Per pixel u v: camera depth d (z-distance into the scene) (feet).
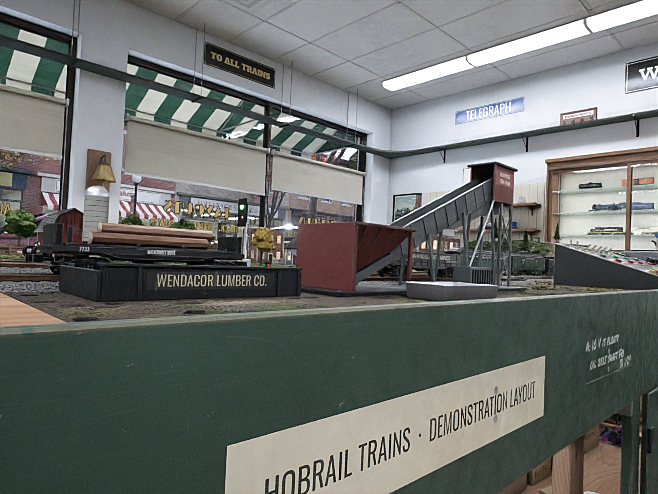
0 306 1.038
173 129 15.753
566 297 2.093
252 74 17.618
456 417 1.445
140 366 0.760
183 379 0.813
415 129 22.384
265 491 0.937
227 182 17.341
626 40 15.451
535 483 5.052
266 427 0.939
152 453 0.776
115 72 13.620
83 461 0.702
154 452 0.778
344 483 1.097
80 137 13.512
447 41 16.075
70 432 0.689
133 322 0.756
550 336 1.968
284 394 0.970
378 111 22.786
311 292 2.052
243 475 0.900
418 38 15.953
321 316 1.041
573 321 2.159
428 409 1.337
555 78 17.775
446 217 2.733
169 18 15.336
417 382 1.301
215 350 0.856
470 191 2.923
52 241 1.704
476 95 20.141
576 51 16.386
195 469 0.831
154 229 1.983
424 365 1.323
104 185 13.444
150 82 14.301
